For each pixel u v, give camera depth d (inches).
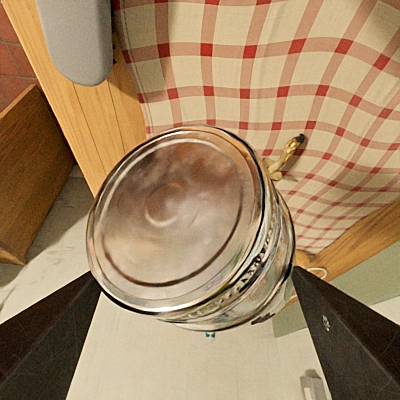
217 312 2.77
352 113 9.93
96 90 9.75
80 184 61.18
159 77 9.13
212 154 3.14
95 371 37.17
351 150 11.51
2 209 40.76
